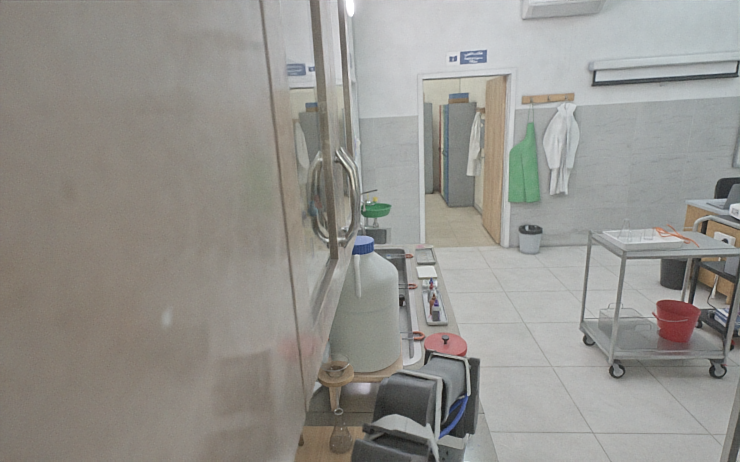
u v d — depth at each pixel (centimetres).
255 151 26.3
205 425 18.4
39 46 10.3
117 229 13.0
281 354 30.5
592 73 451.0
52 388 10.4
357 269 107.0
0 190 9.2
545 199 493.3
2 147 9.3
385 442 41.2
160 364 15.1
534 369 276.8
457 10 444.6
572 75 453.2
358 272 107.2
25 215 9.8
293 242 35.2
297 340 36.3
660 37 436.0
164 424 15.2
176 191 16.6
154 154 15.2
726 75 437.5
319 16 53.6
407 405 42.7
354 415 119.1
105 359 12.3
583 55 446.8
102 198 12.4
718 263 301.2
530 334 318.8
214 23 20.8
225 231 21.2
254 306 25.1
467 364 61.9
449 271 450.5
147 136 14.8
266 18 29.7
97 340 12.0
